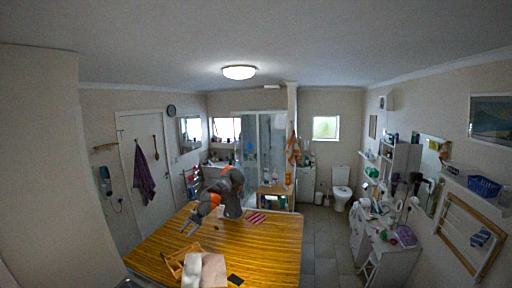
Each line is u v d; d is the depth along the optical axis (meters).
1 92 0.286
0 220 0.252
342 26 0.716
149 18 0.553
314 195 3.882
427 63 1.058
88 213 0.732
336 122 3.638
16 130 0.371
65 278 0.483
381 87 2.359
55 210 0.538
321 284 1.717
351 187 3.680
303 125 3.676
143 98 2.233
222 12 0.605
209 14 0.610
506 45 0.391
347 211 3.246
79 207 0.681
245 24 0.731
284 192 2.559
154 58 1.079
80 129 0.717
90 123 1.466
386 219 1.685
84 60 0.785
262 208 2.709
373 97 2.712
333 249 2.290
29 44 0.365
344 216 3.092
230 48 1.067
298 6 0.573
